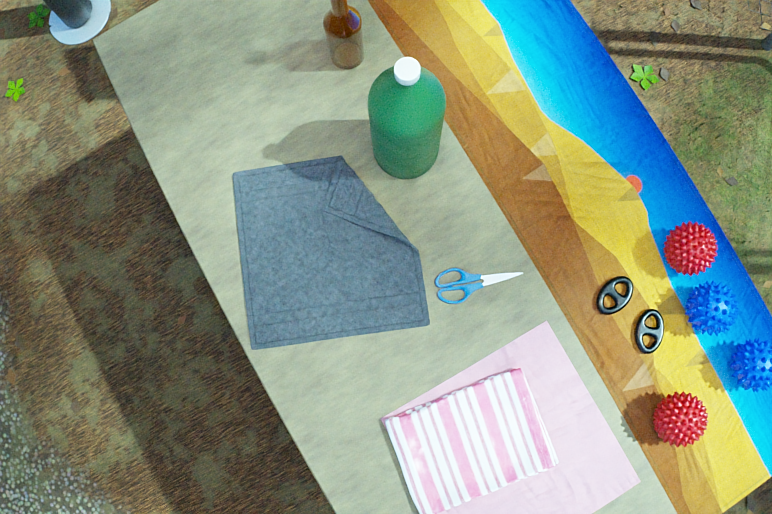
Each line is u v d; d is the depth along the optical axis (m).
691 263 1.013
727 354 1.058
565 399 1.049
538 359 1.059
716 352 1.059
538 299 1.075
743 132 2.204
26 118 2.222
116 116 2.219
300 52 1.143
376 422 1.046
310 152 1.114
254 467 2.037
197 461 2.039
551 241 1.089
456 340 1.066
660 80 2.233
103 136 2.208
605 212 1.096
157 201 2.170
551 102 1.126
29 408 2.063
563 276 1.080
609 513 1.021
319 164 1.107
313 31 1.149
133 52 1.146
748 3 2.227
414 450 1.021
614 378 1.054
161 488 2.025
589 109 1.124
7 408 2.062
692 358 1.058
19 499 2.014
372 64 1.139
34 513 2.007
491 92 1.129
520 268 1.083
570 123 1.120
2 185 2.183
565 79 1.133
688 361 1.057
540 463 1.009
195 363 2.088
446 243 1.090
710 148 2.195
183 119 1.125
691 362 1.057
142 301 2.119
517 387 1.030
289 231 1.090
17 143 2.207
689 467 1.030
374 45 1.144
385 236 1.088
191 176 1.109
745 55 2.252
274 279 1.077
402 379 1.056
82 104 2.227
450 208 1.099
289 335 1.064
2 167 2.194
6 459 2.035
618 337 1.064
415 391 1.053
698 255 1.003
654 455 1.034
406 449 1.018
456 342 1.065
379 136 0.941
